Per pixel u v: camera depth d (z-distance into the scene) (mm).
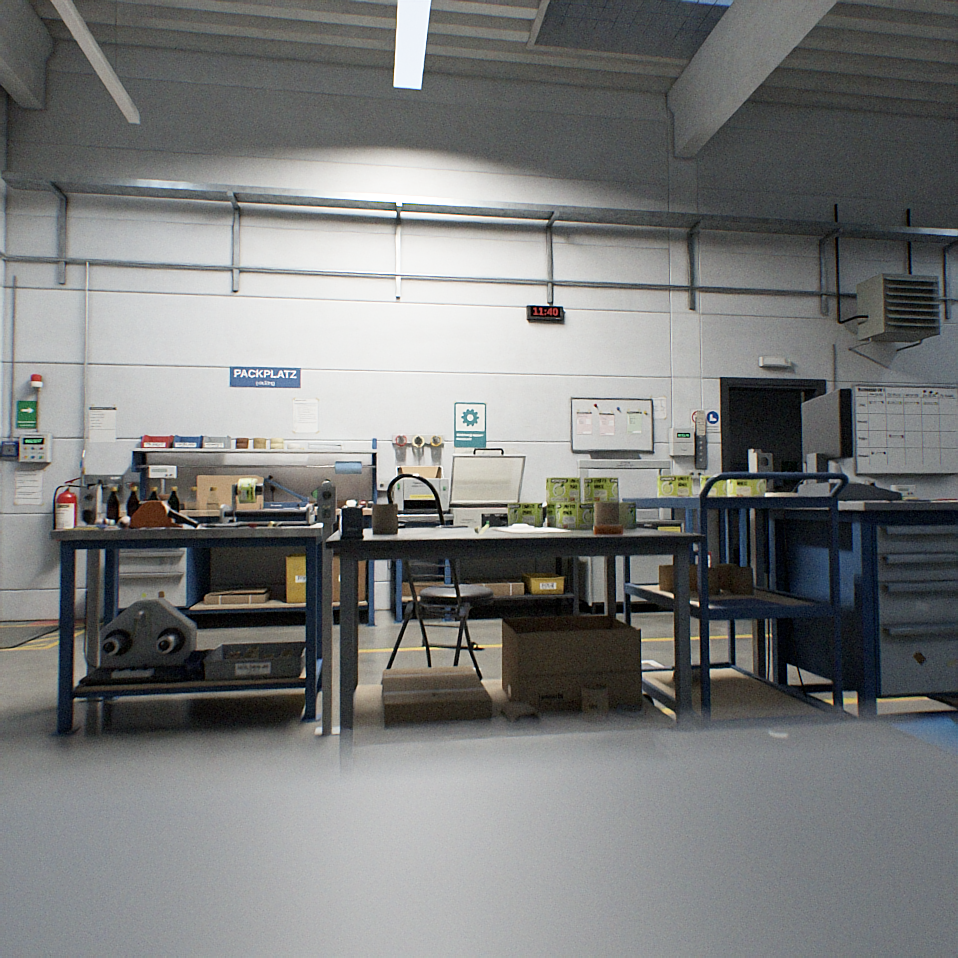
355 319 6027
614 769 131
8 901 89
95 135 5755
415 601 3351
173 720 2984
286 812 114
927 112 6911
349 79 6100
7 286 5607
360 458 5988
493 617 5571
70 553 2856
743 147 6660
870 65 6173
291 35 5716
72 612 2865
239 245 5900
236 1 5339
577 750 141
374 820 111
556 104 6386
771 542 2990
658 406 6424
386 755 139
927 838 104
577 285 6350
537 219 6222
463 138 6238
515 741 2700
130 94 5811
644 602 5742
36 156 5678
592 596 5675
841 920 84
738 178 6639
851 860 98
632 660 2399
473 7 5404
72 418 5644
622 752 140
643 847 102
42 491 5586
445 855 100
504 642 2581
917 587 2426
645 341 6430
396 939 81
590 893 90
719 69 5685
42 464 5596
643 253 6461
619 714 2304
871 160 6869
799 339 6673
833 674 2374
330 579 2811
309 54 5963
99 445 5668
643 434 6374
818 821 110
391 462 6027
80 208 5715
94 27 5679
